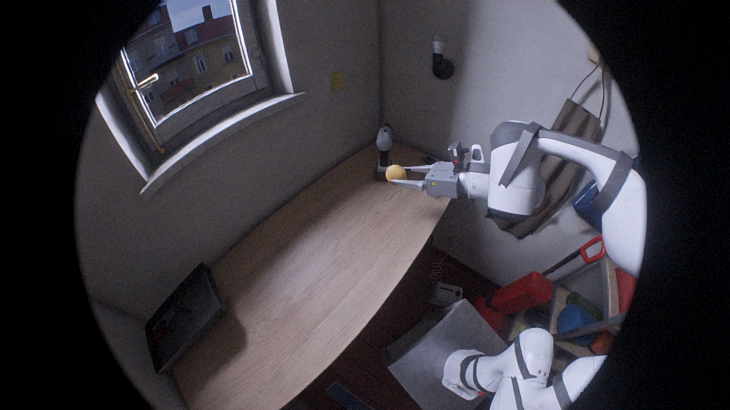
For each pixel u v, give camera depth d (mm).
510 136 190
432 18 400
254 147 488
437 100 673
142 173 222
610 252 62
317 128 657
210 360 288
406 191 707
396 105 835
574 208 397
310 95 545
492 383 213
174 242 361
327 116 662
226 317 393
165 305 291
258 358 325
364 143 962
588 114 202
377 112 904
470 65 463
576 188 385
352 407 688
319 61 482
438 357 445
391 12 462
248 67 404
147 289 279
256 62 401
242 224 581
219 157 405
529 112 413
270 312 418
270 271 505
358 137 893
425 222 600
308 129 625
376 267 505
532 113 406
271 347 351
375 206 663
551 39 165
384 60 681
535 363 140
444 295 1007
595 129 201
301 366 323
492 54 371
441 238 1286
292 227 618
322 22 380
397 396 739
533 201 195
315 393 767
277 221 640
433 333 507
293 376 302
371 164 843
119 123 131
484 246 1010
